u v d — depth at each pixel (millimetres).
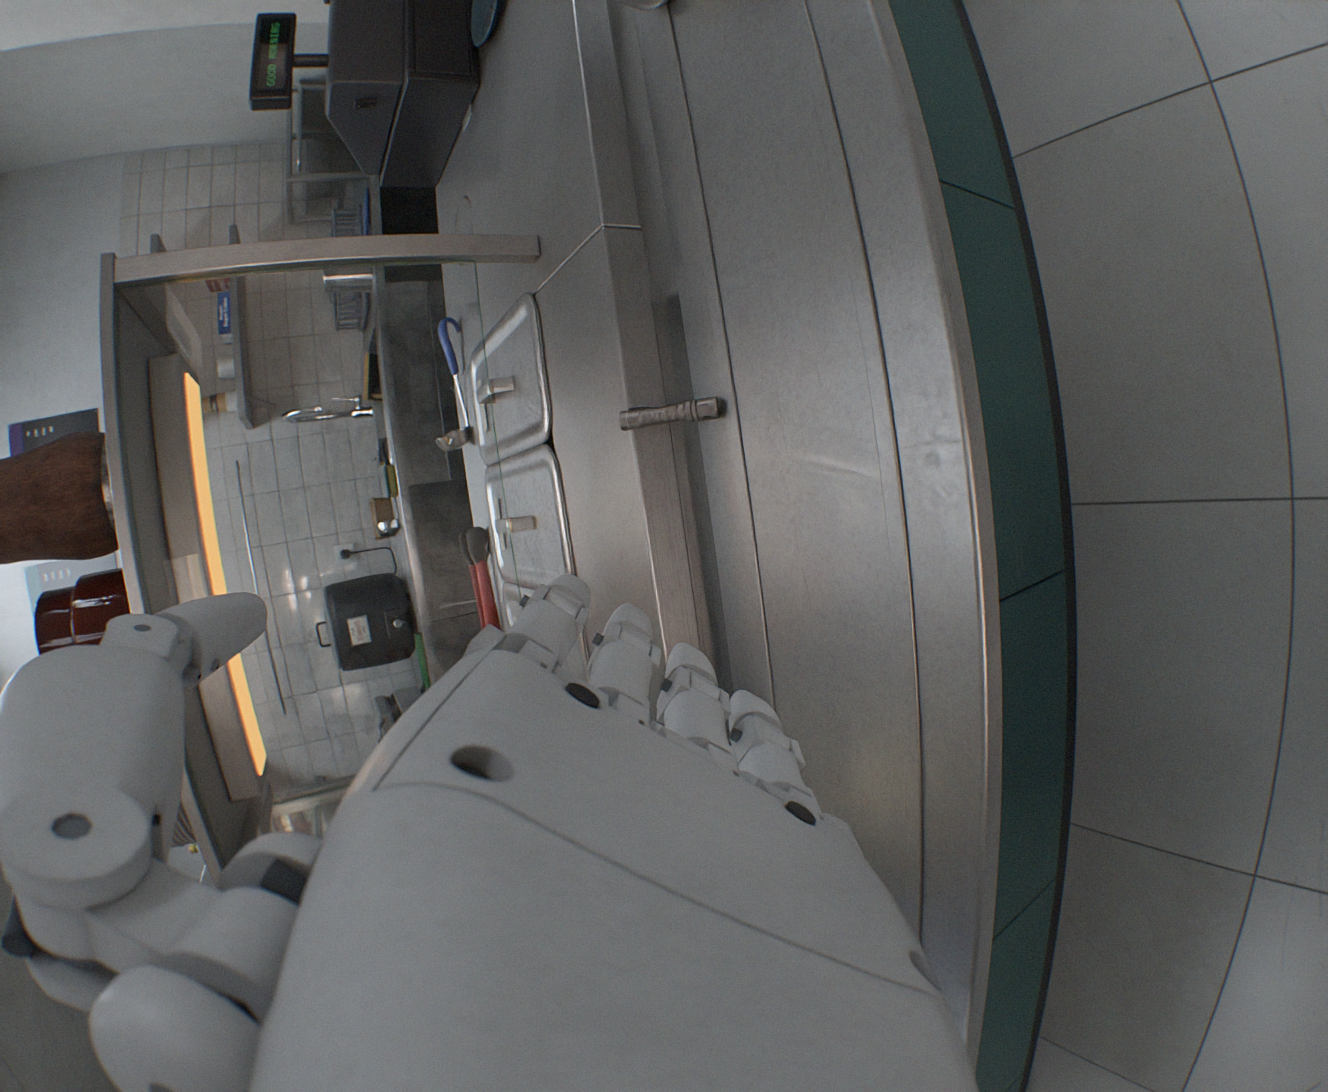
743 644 533
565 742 70
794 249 400
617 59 523
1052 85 857
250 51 1556
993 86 954
